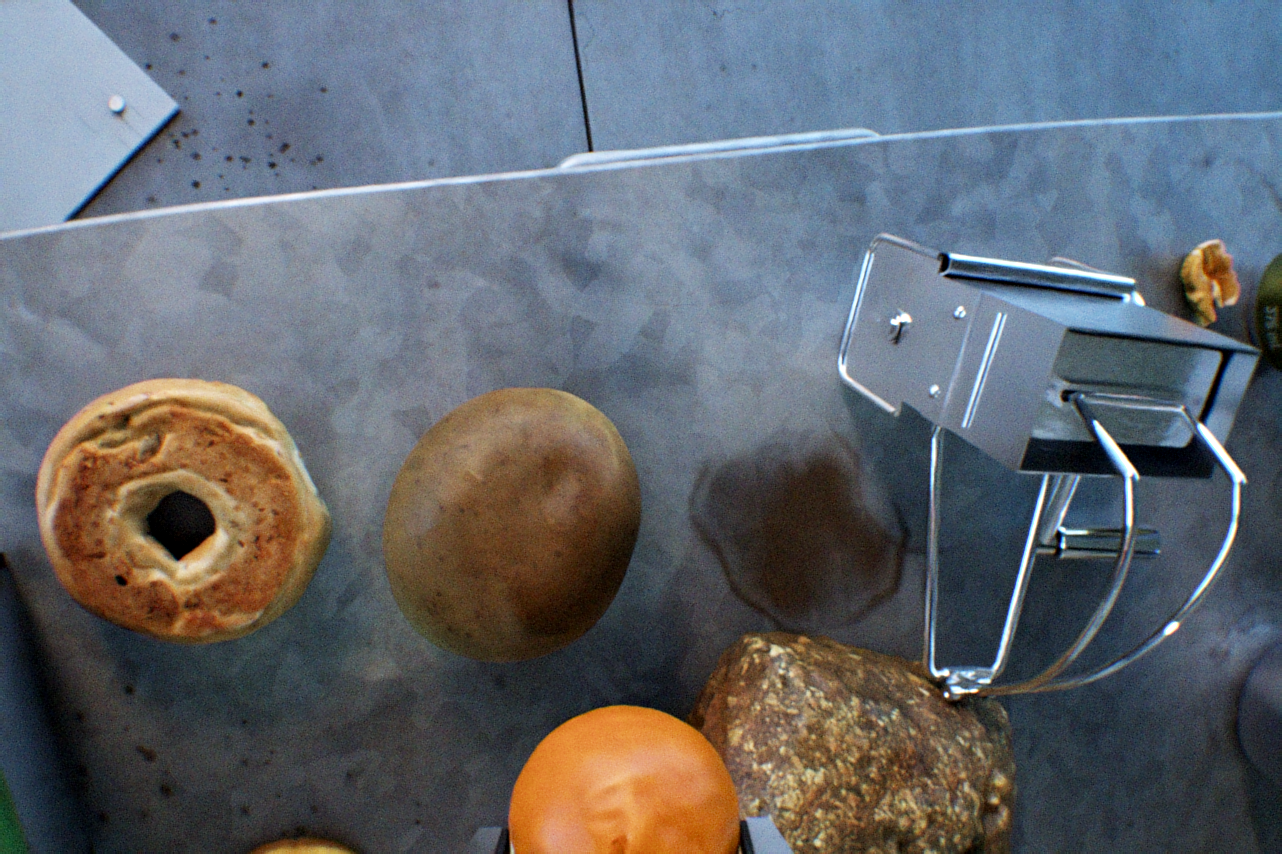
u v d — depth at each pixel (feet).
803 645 1.093
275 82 3.523
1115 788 1.428
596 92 3.896
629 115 3.950
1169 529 1.390
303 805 1.052
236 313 0.966
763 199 1.126
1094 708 1.390
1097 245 1.283
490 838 0.746
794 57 4.139
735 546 1.175
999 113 4.491
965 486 1.268
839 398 1.192
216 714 1.011
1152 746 1.441
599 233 1.070
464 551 0.846
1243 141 1.346
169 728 0.997
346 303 0.998
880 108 4.297
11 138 3.226
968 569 1.287
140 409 0.868
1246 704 1.451
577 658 1.129
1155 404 0.900
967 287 0.939
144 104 3.353
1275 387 1.426
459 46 3.709
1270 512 1.457
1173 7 4.743
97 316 0.926
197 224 0.944
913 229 1.193
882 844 0.974
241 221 0.956
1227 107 4.935
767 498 1.180
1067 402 0.877
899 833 0.981
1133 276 1.309
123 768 0.987
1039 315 0.841
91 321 0.925
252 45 3.480
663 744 0.716
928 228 1.199
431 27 3.667
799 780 0.992
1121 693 1.403
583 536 0.867
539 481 0.870
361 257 0.996
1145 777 1.446
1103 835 1.435
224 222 0.952
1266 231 1.381
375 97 3.639
